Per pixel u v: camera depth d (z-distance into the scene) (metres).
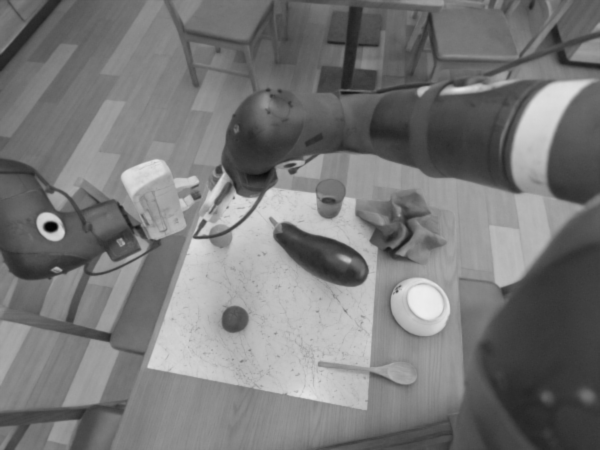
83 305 1.560
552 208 1.739
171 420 0.717
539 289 0.119
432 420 0.706
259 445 0.693
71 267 0.534
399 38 2.417
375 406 0.720
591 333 0.098
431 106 0.315
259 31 1.886
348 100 0.444
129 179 0.528
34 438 1.317
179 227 0.688
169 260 1.183
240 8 1.881
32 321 0.828
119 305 1.556
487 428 0.147
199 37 1.856
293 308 0.822
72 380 1.412
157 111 2.134
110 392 1.387
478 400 0.150
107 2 2.721
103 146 2.009
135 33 2.519
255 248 0.899
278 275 0.862
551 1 2.581
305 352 0.774
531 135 0.233
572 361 0.103
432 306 0.764
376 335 0.788
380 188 1.822
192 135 2.032
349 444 0.665
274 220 0.895
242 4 1.900
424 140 0.318
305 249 0.793
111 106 2.165
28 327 1.519
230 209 0.957
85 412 0.977
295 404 0.726
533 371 0.116
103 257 1.671
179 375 0.758
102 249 0.556
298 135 0.408
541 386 0.113
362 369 0.741
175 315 0.821
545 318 0.113
